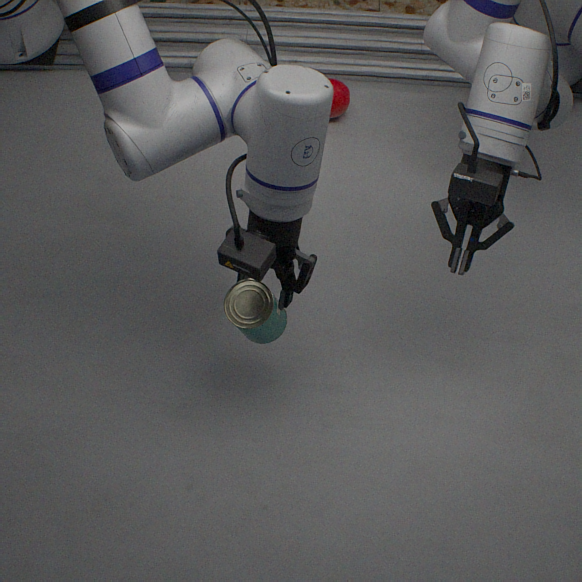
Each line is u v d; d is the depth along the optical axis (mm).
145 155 1303
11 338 1651
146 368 1631
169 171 1807
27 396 1605
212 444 1574
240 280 1477
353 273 1717
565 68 1825
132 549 1494
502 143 1389
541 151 1842
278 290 1700
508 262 1732
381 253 1736
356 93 1895
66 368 1629
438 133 1855
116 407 1599
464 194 1360
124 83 1277
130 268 1715
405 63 1893
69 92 1890
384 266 1724
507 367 1641
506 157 1395
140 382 1620
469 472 1558
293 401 1609
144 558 1488
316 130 1266
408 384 1625
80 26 1255
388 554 1497
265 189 1315
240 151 1829
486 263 1730
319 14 1955
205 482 1545
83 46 1271
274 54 1393
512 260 1734
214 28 1927
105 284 1700
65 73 1912
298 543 1504
